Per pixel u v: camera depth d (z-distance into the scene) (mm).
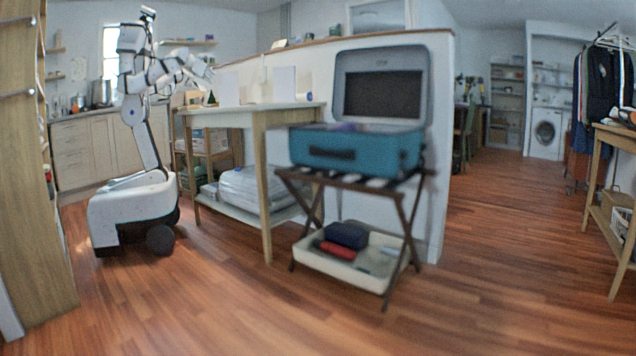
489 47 4978
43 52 1082
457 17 4544
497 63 4743
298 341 965
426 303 1133
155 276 1305
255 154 1334
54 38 2125
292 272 1399
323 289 1273
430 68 1190
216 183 1998
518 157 4234
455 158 3082
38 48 982
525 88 4710
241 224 1972
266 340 964
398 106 1304
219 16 4126
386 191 954
